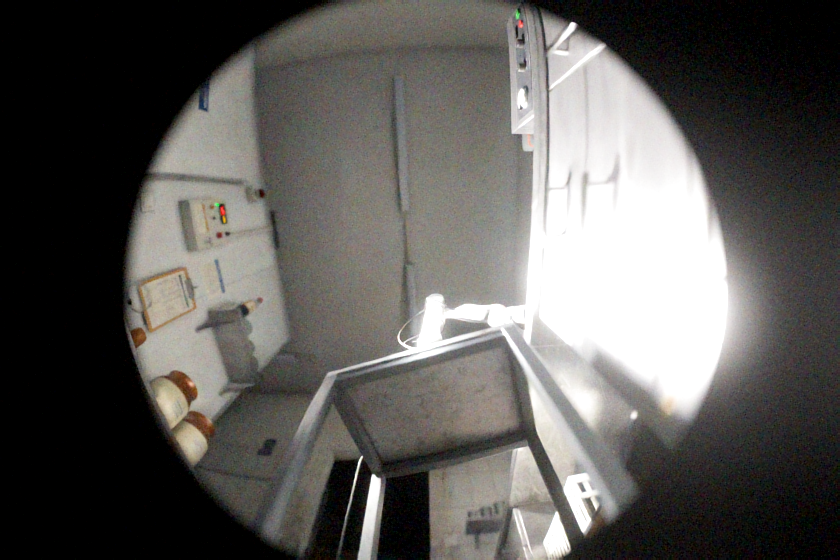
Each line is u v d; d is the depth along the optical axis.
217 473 2.064
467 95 2.372
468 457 0.672
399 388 0.640
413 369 0.591
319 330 3.057
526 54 0.662
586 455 0.268
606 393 0.794
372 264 2.838
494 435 0.688
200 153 1.210
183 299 1.185
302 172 2.558
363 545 0.502
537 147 0.601
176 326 1.148
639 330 0.349
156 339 1.017
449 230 2.742
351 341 3.101
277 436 2.583
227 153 1.431
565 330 0.569
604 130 0.386
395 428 0.677
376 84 2.334
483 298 2.962
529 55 0.644
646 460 0.410
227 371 1.494
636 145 0.323
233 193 1.616
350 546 4.436
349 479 3.796
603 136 0.391
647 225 0.324
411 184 2.609
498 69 2.298
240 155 1.557
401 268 2.854
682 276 0.277
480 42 2.153
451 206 2.673
